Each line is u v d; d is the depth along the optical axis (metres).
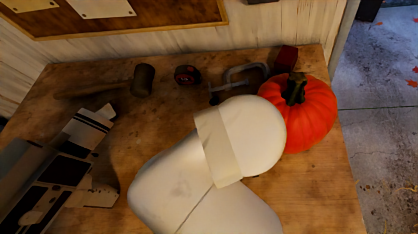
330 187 0.479
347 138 1.400
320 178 0.491
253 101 0.191
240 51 0.728
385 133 1.394
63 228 0.486
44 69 0.773
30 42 0.708
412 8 1.990
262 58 0.701
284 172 0.505
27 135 0.629
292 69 0.653
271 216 0.183
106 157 0.568
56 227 0.488
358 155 1.337
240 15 0.624
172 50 0.749
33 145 0.319
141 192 0.168
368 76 1.639
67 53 0.756
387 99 1.521
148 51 0.752
